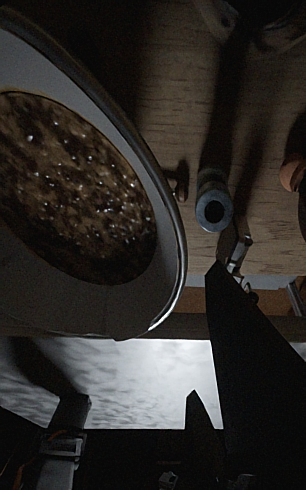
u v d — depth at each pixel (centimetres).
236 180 16.1
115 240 12.6
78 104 7.7
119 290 15.0
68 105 8.3
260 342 6.9
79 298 14.4
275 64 12.2
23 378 36.5
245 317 7.3
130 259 13.6
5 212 11.5
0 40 6.1
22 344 29.2
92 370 34.9
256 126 13.9
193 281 87.7
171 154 14.8
